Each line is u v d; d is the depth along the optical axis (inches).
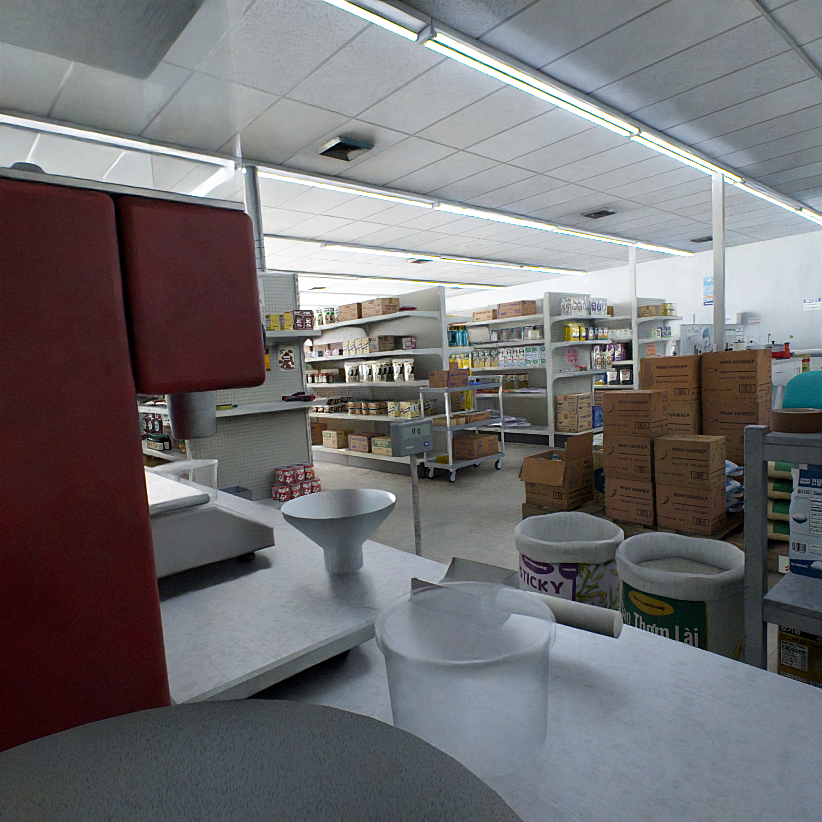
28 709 12.29
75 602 12.83
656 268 480.73
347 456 245.10
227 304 15.00
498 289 611.63
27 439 12.12
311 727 9.21
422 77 146.56
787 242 407.69
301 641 17.53
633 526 124.68
